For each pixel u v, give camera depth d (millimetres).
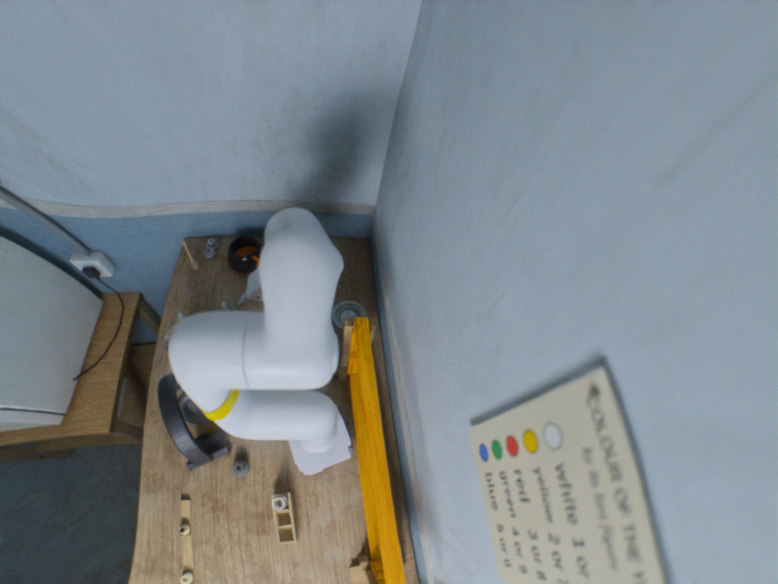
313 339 260
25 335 597
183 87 438
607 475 155
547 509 205
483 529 313
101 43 385
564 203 185
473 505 336
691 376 114
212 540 501
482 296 301
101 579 910
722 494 96
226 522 527
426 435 495
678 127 103
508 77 218
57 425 670
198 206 699
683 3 100
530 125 204
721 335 99
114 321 848
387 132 653
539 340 222
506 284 260
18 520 926
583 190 168
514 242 244
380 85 540
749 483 88
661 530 122
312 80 498
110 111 446
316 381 276
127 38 381
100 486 1026
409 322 562
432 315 443
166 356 629
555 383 207
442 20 327
